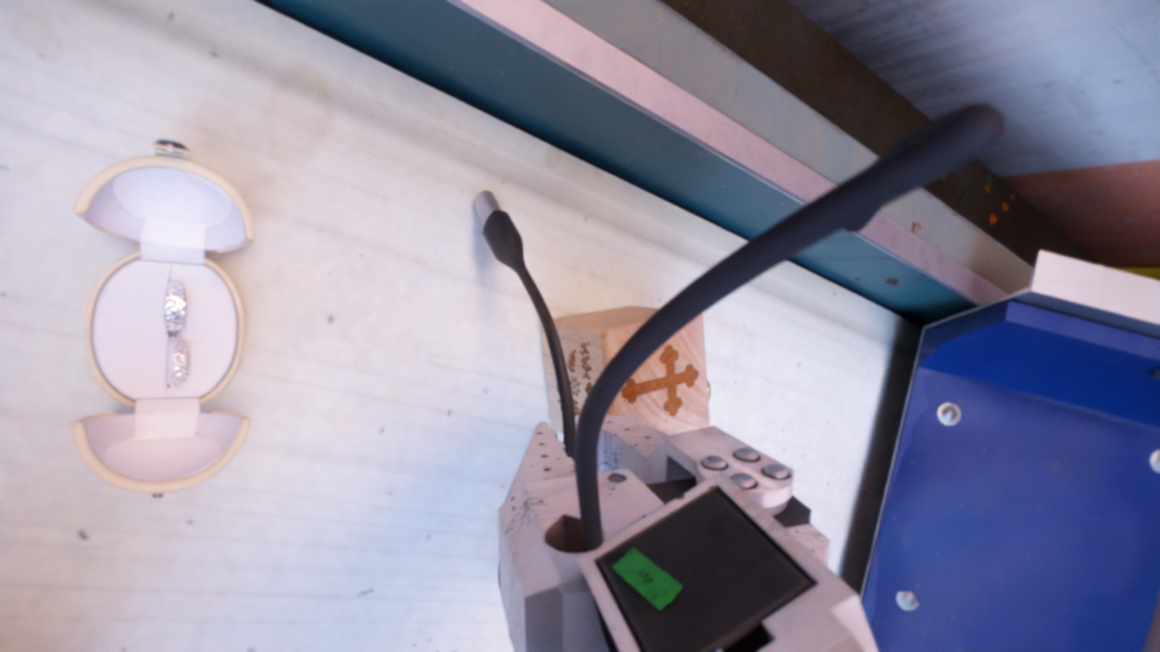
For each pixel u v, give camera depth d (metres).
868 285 0.364
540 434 0.196
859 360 0.385
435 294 0.241
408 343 0.237
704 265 0.312
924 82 1.853
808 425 0.364
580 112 0.230
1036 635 0.355
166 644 0.203
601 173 0.276
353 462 0.230
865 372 0.389
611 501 0.136
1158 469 0.363
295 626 0.224
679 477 0.163
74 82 0.179
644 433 0.191
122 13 0.184
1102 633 0.355
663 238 0.297
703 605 0.086
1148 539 0.358
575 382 0.246
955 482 0.363
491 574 0.264
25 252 0.177
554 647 0.112
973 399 0.369
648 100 0.210
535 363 0.266
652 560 0.098
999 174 2.282
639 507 0.133
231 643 0.213
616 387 0.082
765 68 1.635
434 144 0.236
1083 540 0.358
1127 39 1.464
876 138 1.903
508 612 0.137
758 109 0.241
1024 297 0.299
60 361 0.183
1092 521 0.359
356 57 0.219
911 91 1.917
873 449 0.400
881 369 0.398
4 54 0.171
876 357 0.394
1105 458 0.363
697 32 0.222
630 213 0.286
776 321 0.343
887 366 0.401
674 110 0.216
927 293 0.347
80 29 0.179
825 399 0.371
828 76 1.766
